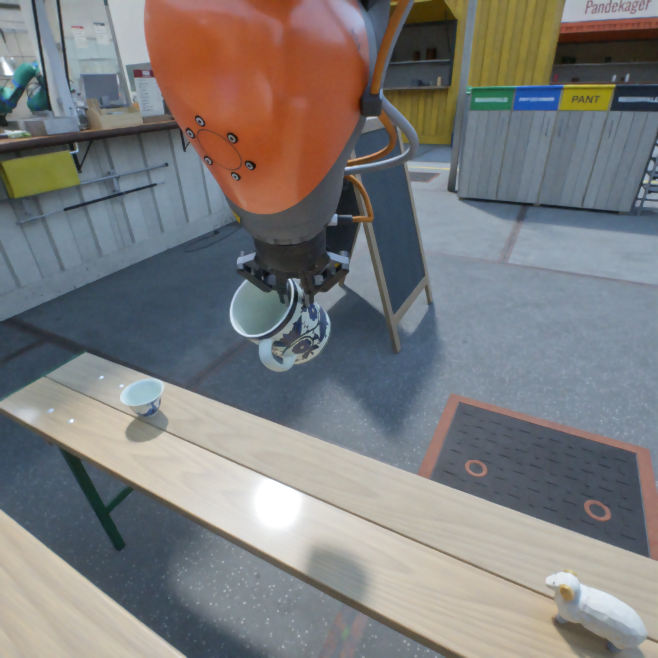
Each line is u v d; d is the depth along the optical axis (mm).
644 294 2298
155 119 2723
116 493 1269
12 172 1947
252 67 193
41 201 2341
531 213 3762
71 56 4441
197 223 3455
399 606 547
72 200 2514
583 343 1895
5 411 923
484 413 1519
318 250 400
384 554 610
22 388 990
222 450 800
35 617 280
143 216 2984
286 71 196
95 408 919
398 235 1919
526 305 2233
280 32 185
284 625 938
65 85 2304
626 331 1970
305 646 900
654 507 1153
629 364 1743
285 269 405
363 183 1625
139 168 2876
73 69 4492
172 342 2030
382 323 2119
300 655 885
